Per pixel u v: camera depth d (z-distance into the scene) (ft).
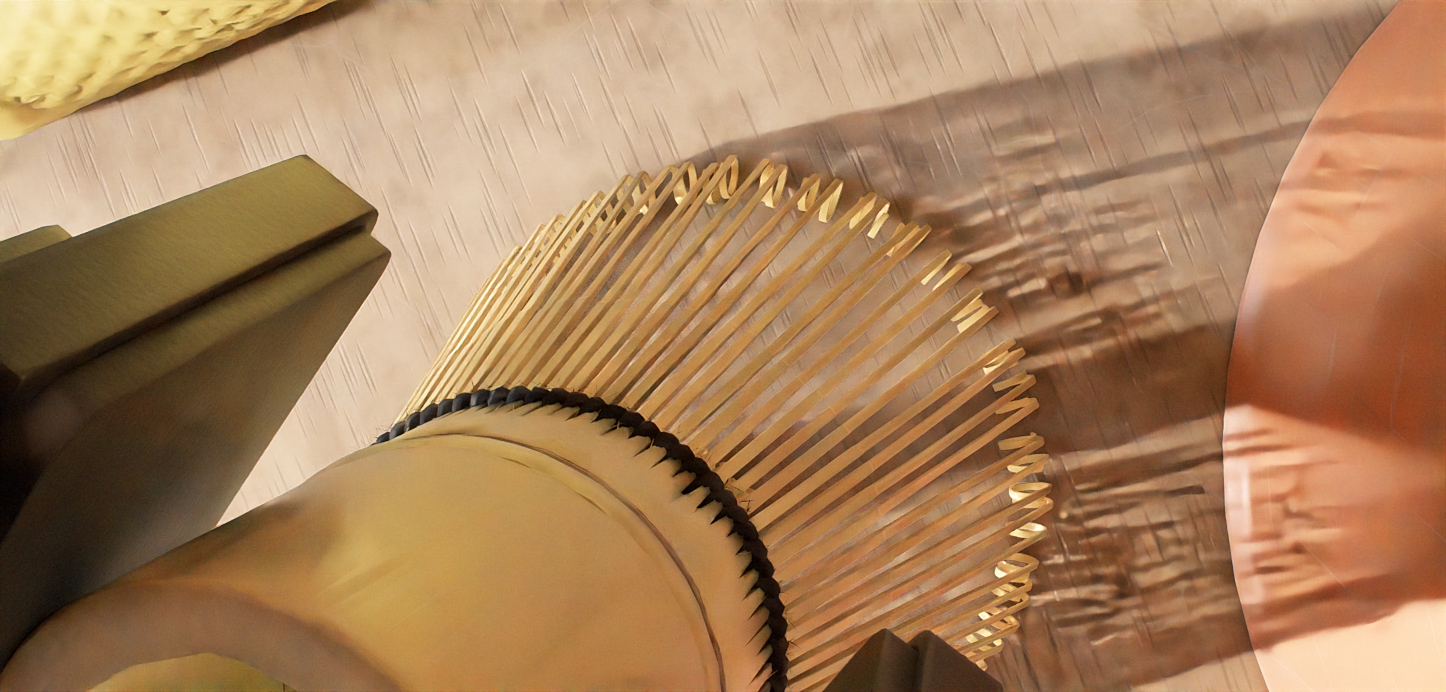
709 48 0.569
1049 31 0.545
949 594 0.572
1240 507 0.541
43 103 0.550
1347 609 0.501
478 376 0.407
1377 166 0.500
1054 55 0.545
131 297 0.231
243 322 0.255
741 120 0.569
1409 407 0.468
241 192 0.281
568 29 0.578
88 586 0.271
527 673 0.265
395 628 0.248
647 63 0.573
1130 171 0.545
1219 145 0.538
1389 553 0.478
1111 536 0.559
